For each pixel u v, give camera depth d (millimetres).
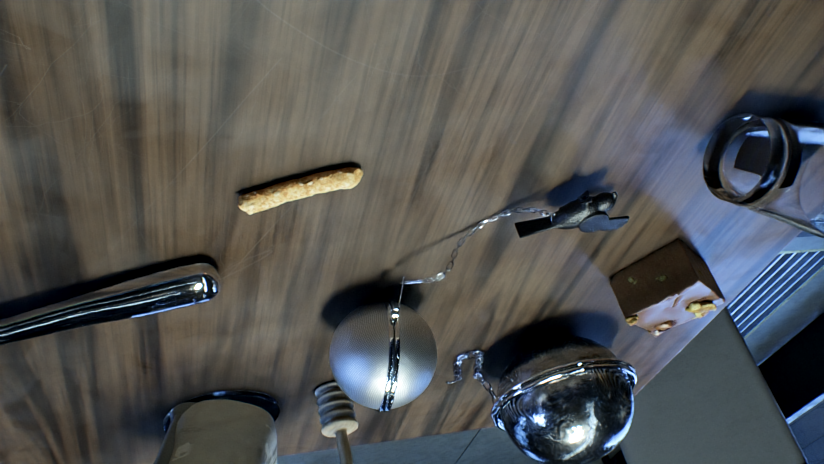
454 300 394
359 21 238
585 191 322
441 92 271
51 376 365
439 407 506
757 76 304
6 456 421
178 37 228
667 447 1745
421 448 2801
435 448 2835
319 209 309
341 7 232
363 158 290
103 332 345
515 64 268
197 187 282
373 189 306
